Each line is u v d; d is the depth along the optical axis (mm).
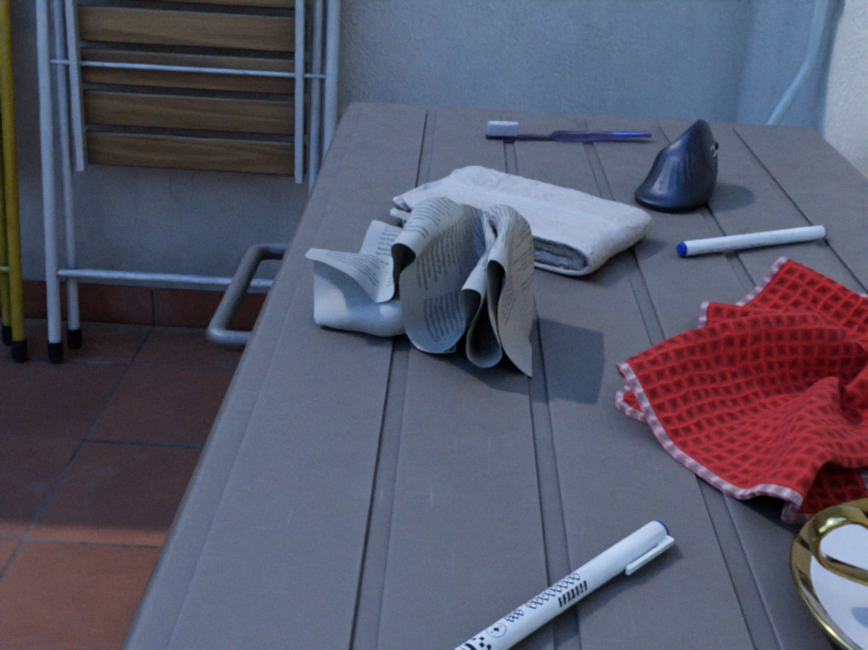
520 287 682
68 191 1740
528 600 455
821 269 815
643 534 483
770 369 628
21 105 1800
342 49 1748
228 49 1753
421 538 490
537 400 616
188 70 1680
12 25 1746
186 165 1746
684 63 1743
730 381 613
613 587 466
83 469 1530
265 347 659
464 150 1051
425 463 546
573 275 779
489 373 637
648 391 585
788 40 1501
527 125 1147
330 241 816
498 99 1775
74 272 1763
